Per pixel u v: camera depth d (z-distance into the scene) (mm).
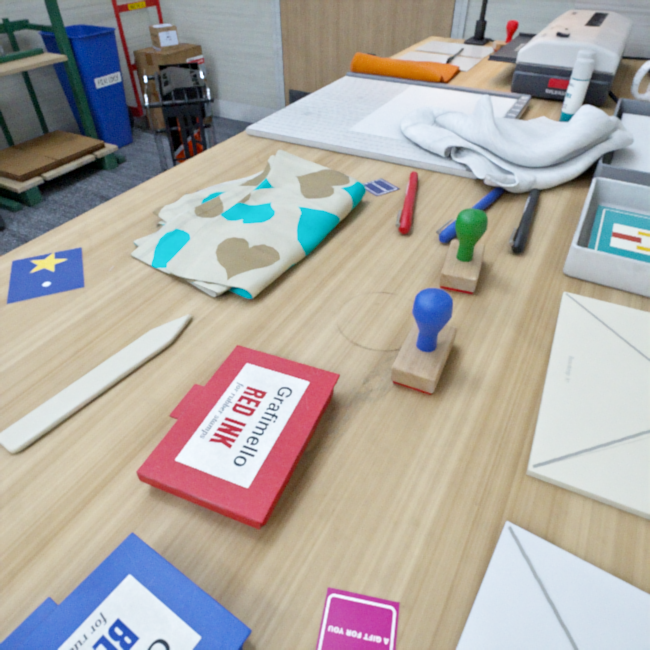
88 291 411
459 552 244
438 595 228
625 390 318
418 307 305
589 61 668
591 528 253
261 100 2896
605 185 511
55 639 200
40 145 2379
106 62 2435
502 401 318
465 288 402
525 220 480
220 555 243
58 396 316
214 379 311
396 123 697
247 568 238
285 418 287
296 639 215
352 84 855
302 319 382
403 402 318
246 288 391
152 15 2925
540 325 376
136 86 2759
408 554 243
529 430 300
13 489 270
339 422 306
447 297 306
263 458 266
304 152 643
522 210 518
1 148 2442
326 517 258
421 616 221
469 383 330
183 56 2656
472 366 342
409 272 431
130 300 401
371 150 621
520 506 262
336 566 239
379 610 223
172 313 388
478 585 232
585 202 494
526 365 343
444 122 630
